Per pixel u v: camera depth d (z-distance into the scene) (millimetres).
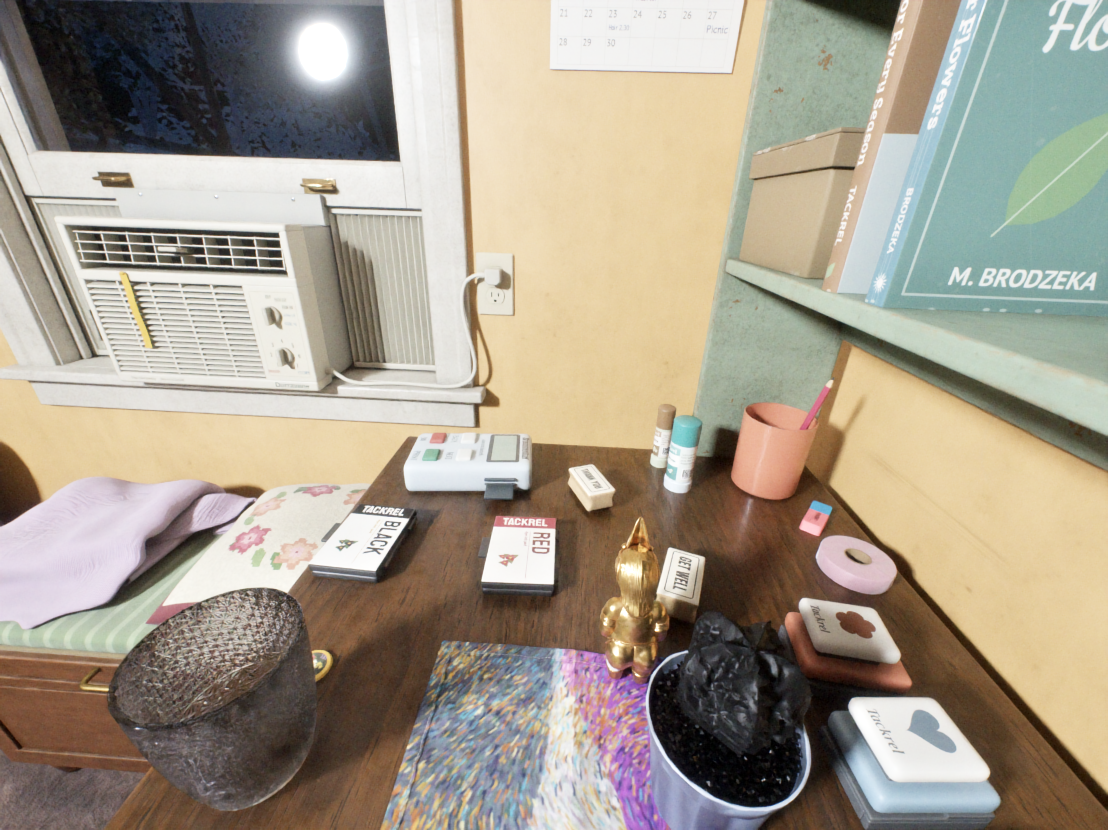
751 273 458
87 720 779
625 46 678
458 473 540
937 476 452
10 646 712
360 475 1049
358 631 371
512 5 670
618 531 497
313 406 961
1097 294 255
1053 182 233
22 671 735
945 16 247
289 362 841
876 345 497
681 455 549
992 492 392
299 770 279
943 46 253
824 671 321
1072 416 157
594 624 385
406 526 482
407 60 753
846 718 288
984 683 346
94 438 1046
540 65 699
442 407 944
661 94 706
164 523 834
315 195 839
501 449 575
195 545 883
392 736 299
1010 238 245
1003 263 250
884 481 527
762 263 456
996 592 384
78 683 731
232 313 818
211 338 847
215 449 1040
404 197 843
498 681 333
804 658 329
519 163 757
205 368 865
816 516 518
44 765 933
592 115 723
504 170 763
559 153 748
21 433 1052
